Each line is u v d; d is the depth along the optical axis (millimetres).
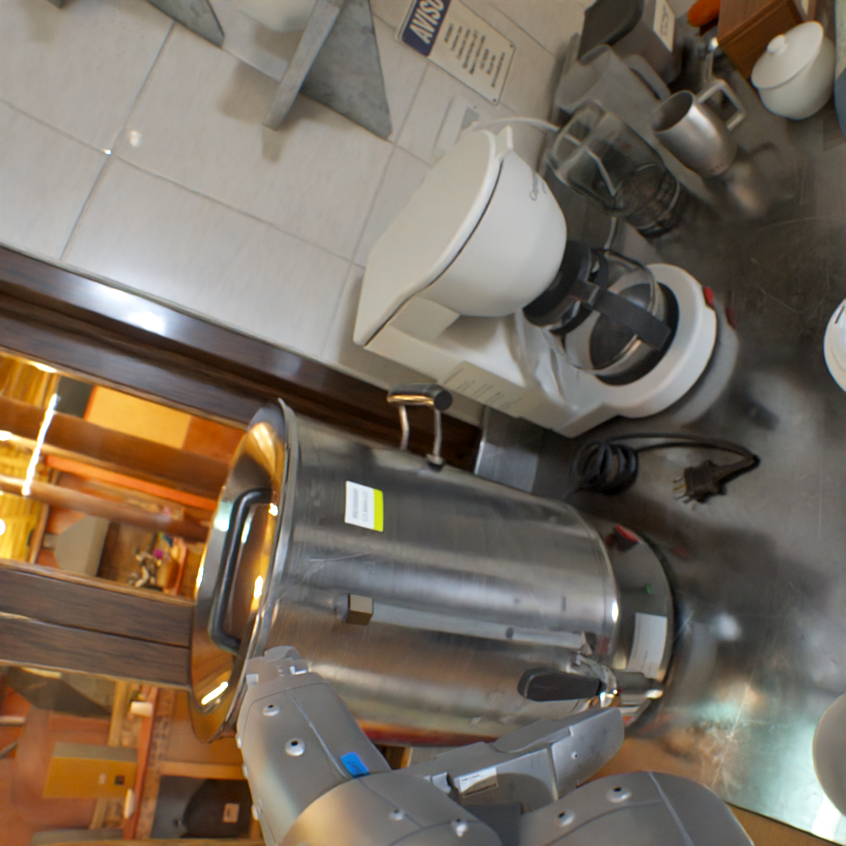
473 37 749
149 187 508
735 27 552
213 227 552
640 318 476
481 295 469
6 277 444
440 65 715
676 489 559
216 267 557
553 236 460
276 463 336
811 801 366
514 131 800
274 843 138
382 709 354
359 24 487
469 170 431
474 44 750
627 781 112
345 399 663
